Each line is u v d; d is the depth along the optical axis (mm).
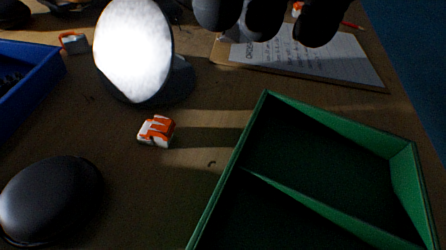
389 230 220
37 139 253
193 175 243
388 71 433
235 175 224
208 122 297
